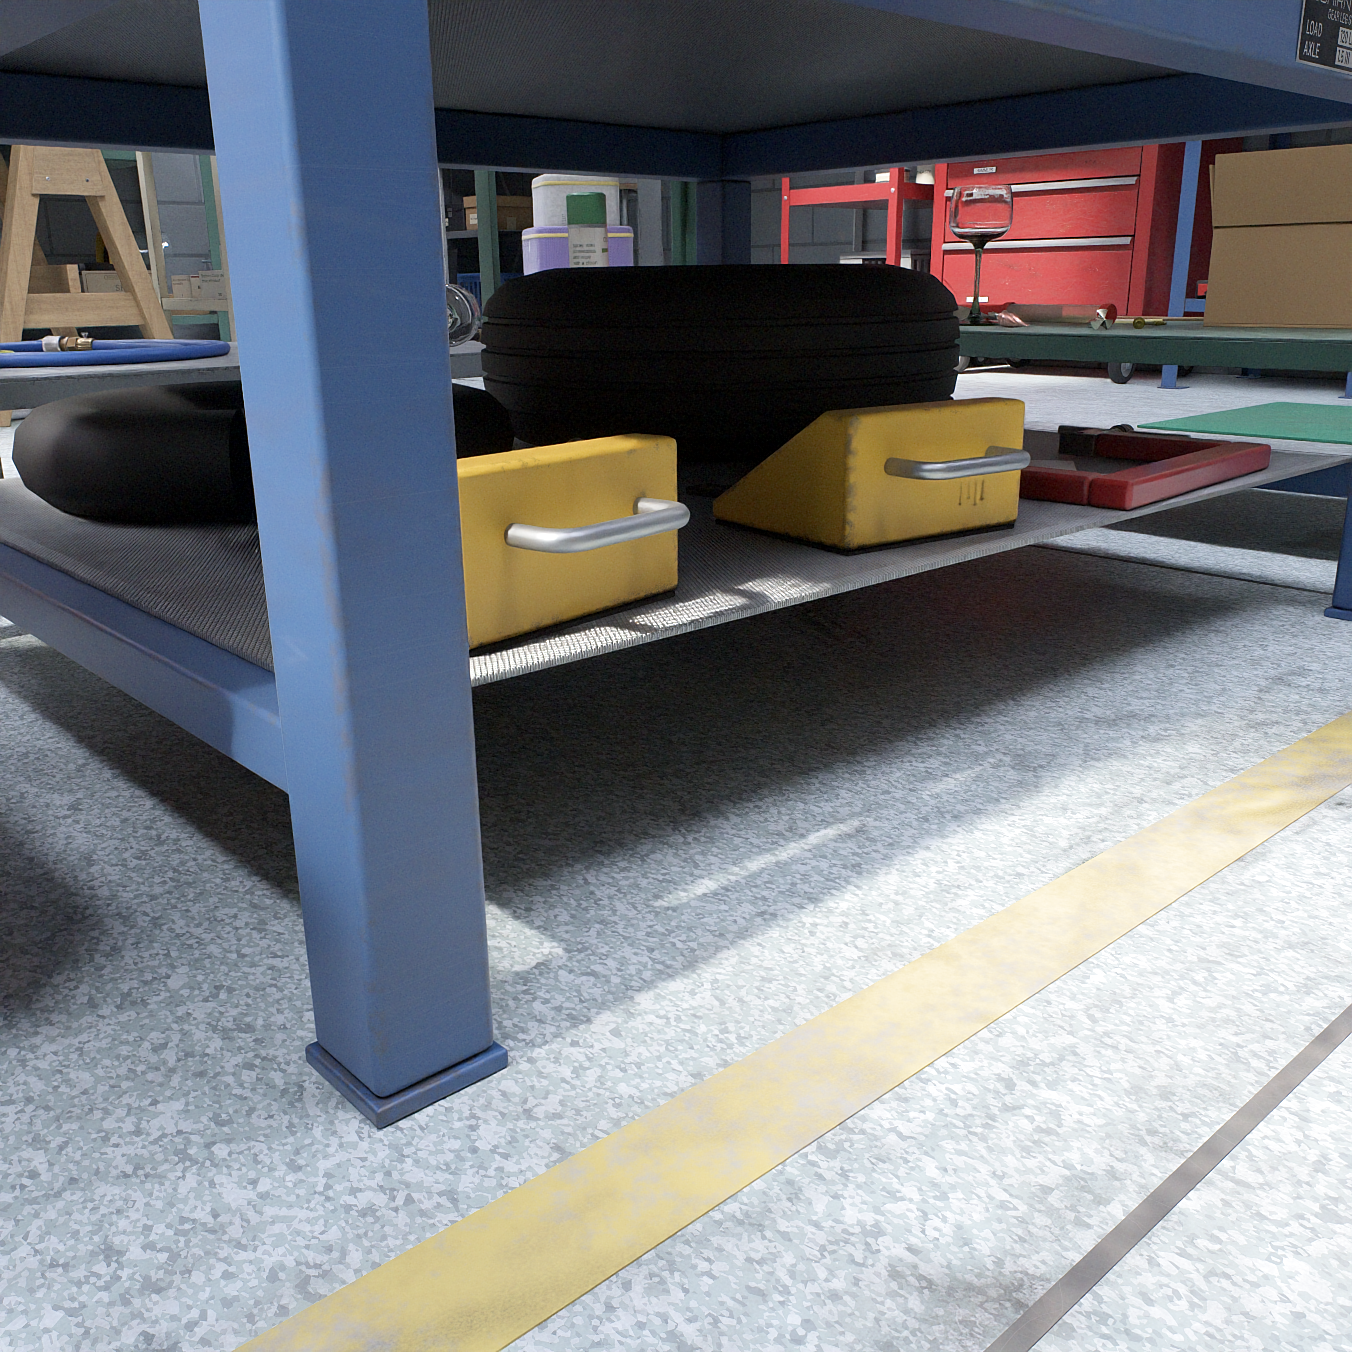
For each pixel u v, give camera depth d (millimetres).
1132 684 906
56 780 756
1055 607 1119
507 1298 365
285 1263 381
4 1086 467
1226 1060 473
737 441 1003
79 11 534
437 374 393
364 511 386
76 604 634
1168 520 1505
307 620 400
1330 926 568
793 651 997
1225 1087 457
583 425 920
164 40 868
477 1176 417
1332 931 564
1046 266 3436
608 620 575
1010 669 945
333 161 356
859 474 687
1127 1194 405
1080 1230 390
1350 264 1390
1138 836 659
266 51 343
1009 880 615
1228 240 1477
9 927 583
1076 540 1399
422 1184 413
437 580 409
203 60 947
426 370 390
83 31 834
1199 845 648
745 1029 496
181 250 5113
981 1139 431
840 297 985
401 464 391
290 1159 426
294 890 615
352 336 371
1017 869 627
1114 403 2870
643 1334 353
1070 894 599
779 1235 389
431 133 374
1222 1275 371
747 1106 449
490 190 2167
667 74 1040
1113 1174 414
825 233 4583
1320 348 1210
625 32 861
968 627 1059
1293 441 2189
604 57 957
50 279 2833
